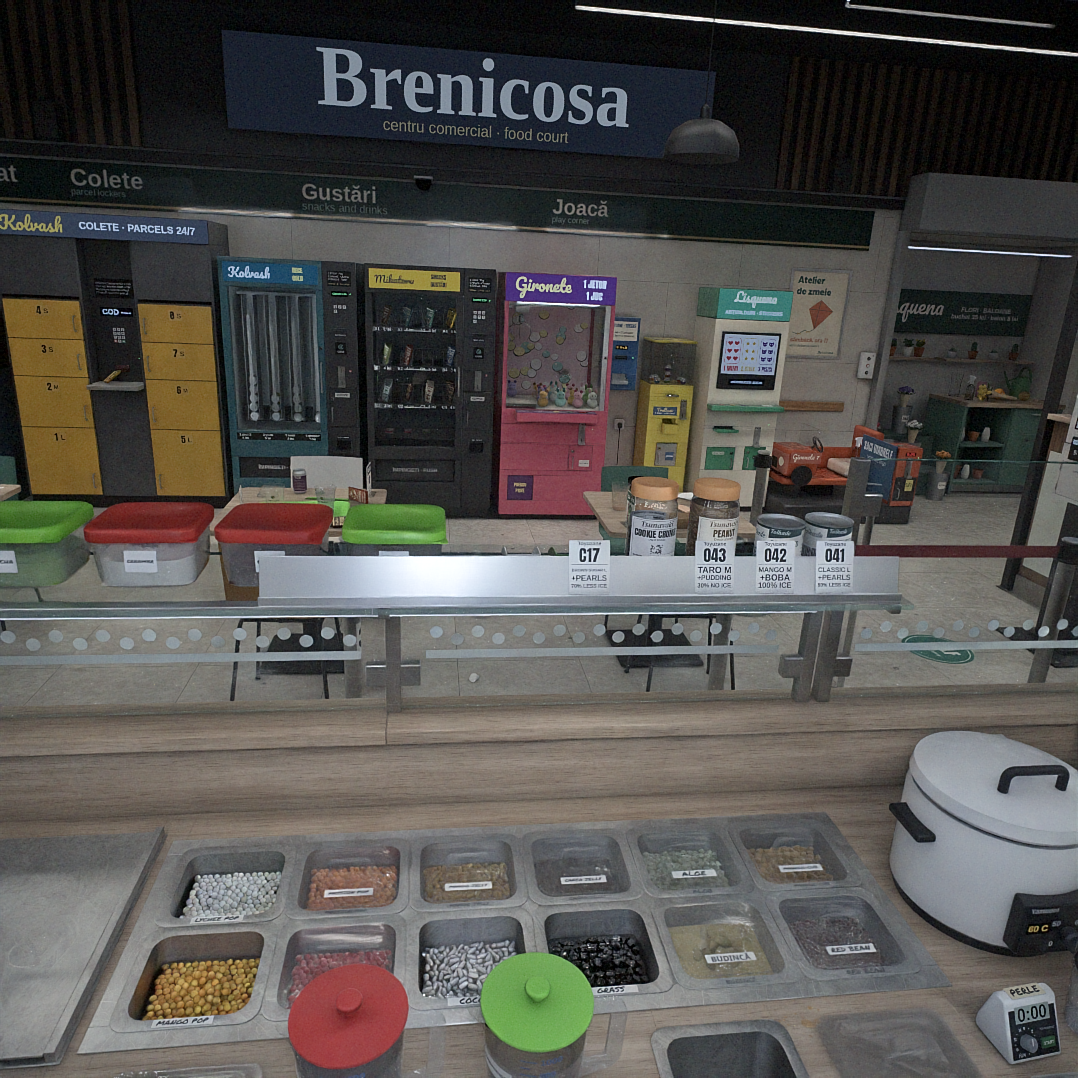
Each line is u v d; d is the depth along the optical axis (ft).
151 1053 3.057
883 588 3.816
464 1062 3.080
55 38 18.050
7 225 17.349
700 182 20.820
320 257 20.278
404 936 3.631
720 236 21.344
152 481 19.475
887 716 4.742
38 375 18.361
